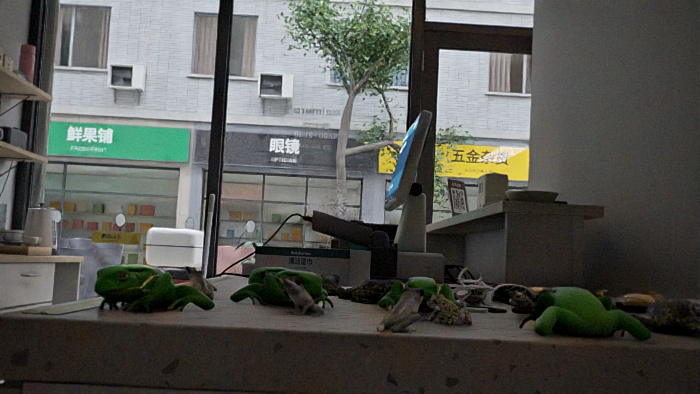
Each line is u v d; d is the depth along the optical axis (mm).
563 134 1900
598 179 1640
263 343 439
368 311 641
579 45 1814
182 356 437
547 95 2058
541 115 2105
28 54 3636
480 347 444
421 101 3977
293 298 559
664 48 1350
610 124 1588
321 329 451
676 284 1256
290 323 482
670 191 1296
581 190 1745
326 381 439
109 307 513
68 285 3701
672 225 1282
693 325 542
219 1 4010
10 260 2838
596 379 445
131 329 437
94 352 435
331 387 439
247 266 1585
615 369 446
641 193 1414
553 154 1975
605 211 1590
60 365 434
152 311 522
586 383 444
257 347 439
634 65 1479
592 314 487
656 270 1334
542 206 1465
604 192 1601
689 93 1247
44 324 435
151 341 437
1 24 3593
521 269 1454
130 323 437
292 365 439
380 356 441
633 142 1464
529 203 1464
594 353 446
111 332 436
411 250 1694
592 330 478
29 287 3074
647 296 937
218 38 3960
